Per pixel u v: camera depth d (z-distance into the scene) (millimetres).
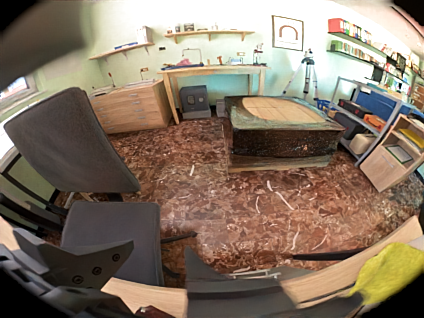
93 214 432
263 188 1034
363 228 584
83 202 486
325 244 580
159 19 1097
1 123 348
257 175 1147
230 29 1238
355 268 83
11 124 173
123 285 94
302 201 898
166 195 1019
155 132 1809
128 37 1256
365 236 522
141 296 80
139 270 264
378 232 499
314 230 689
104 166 328
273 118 988
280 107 1169
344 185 951
